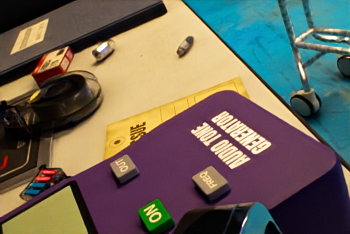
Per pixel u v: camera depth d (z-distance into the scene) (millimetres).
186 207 183
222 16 2922
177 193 193
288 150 188
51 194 226
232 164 191
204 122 231
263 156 191
